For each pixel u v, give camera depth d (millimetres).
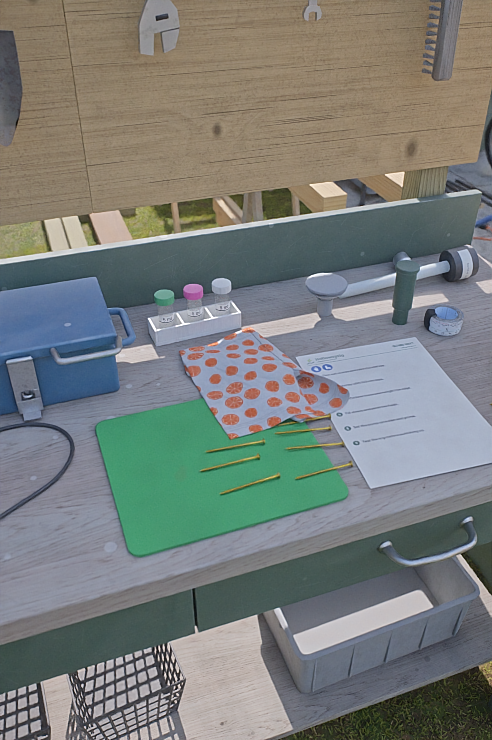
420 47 1130
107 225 3376
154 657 1387
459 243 1385
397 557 893
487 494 873
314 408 980
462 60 1169
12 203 1050
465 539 975
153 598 763
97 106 1012
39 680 826
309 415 954
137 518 811
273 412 957
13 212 1058
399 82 1153
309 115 1132
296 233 1242
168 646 1411
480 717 1498
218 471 875
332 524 809
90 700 1315
